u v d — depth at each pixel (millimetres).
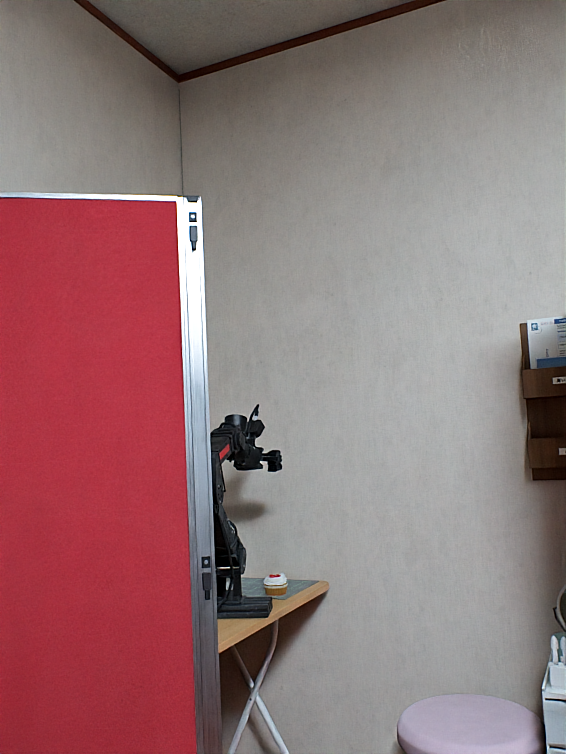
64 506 1331
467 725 1588
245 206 2282
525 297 1890
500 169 1941
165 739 1323
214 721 1348
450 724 1598
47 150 1809
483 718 1623
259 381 2217
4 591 1294
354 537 2049
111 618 1326
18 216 1370
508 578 1860
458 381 1951
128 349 1386
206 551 1379
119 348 1383
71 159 1891
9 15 1728
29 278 1362
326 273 2144
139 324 1395
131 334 1390
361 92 2135
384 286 2062
